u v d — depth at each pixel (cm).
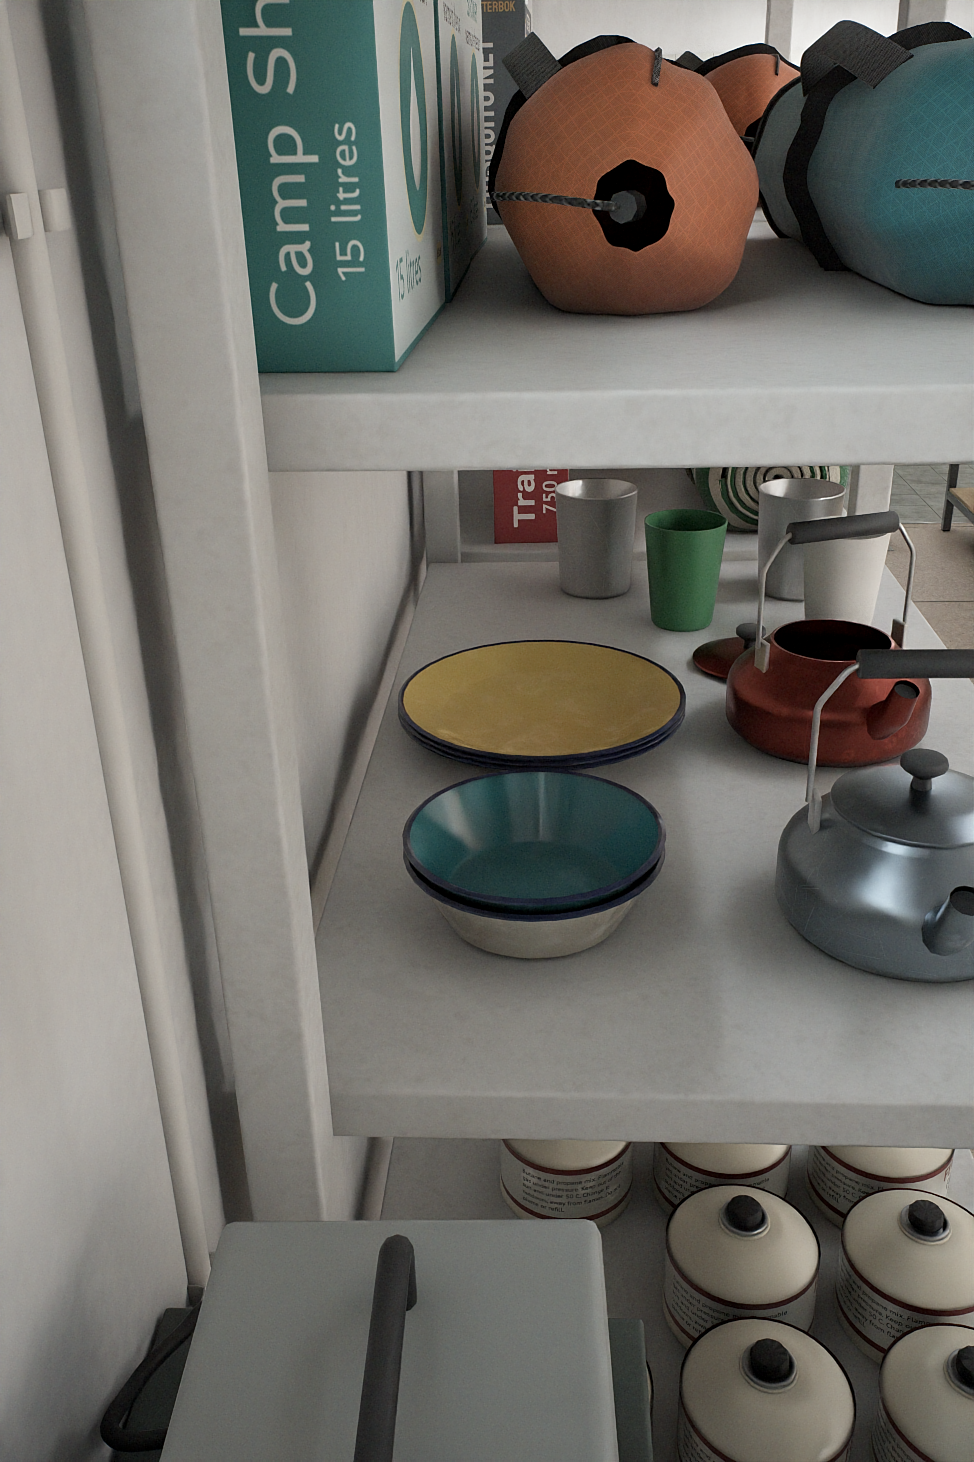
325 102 49.1
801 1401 78.4
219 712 50.8
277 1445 36.4
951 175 61.2
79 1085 44.5
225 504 47.2
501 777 81.7
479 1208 103.6
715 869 81.5
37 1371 41.1
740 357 54.5
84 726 44.8
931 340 57.2
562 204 59.0
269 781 52.1
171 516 47.5
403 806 90.0
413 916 77.4
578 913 69.0
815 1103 62.3
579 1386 37.8
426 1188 105.6
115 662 47.9
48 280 40.0
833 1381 80.6
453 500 137.8
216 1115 62.0
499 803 81.6
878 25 674.6
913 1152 97.9
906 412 48.2
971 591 501.3
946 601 491.6
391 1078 64.3
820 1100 62.3
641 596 128.9
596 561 126.4
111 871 47.5
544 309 70.2
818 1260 90.4
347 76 48.7
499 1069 64.7
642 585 132.0
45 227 40.2
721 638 117.9
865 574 112.7
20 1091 39.7
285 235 51.2
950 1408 77.9
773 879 80.3
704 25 678.3
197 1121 58.8
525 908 69.1
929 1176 97.4
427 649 117.2
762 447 49.0
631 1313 94.2
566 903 68.9
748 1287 87.4
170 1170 54.7
